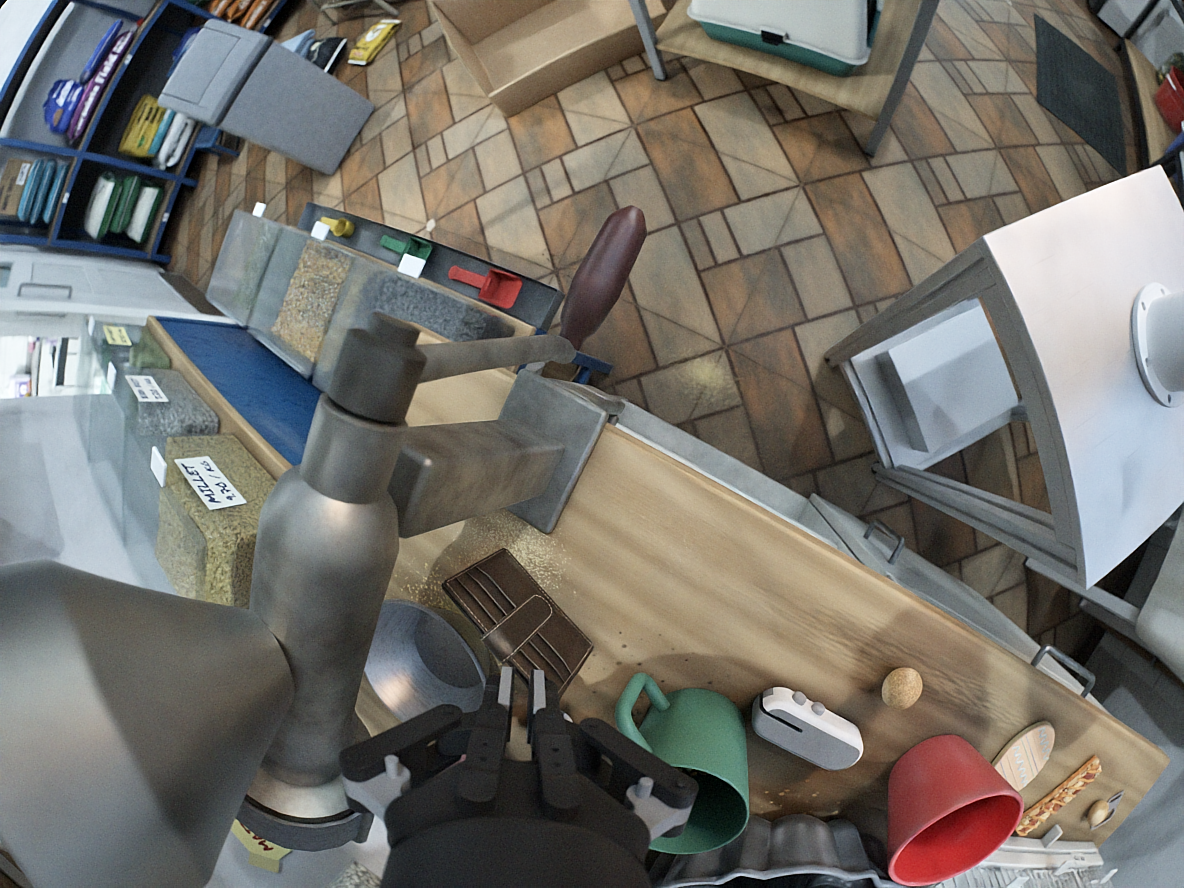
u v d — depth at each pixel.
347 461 0.137
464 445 0.214
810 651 0.287
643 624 0.321
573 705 0.344
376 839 0.365
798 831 0.251
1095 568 0.244
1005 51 0.678
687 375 1.155
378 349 0.131
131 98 1.255
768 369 1.094
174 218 1.975
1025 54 0.643
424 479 0.180
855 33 0.603
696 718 0.271
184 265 1.899
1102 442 0.238
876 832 0.273
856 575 0.275
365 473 0.143
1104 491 0.239
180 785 0.062
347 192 1.443
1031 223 0.242
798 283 1.049
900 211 0.939
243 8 1.268
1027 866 0.173
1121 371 0.222
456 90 1.276
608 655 0.331
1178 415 0.190
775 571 0.291
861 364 0.893
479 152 1.268
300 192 1.529
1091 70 0.502
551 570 0.338
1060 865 0.144
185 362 0.572
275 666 0.130
